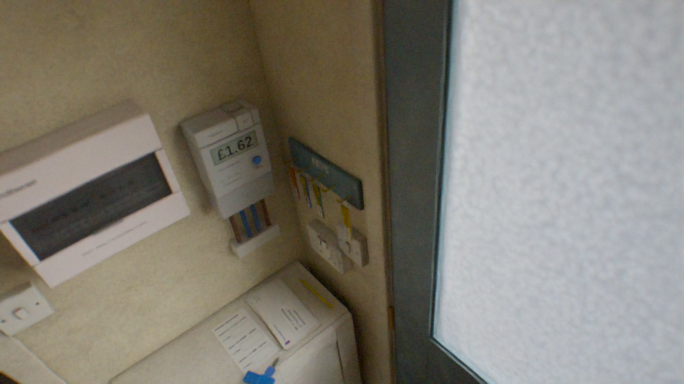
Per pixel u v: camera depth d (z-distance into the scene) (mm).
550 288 597
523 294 648
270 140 1048
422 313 899
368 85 655
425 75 573
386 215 827
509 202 585
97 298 921
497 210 610
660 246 434
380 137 708
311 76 806
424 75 574
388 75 632
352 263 1072
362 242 934
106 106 767
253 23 887
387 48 607
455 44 526
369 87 655
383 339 1104
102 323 956
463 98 564
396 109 654
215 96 903
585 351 594
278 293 1202
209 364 1053
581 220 504
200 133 833
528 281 627
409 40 566
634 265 470
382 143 719
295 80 863
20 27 630
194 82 860
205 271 1095
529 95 484
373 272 960
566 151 479
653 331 487
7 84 649
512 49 473
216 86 895
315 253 1259
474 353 844
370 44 608
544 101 472
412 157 677
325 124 850
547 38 434
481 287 725
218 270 1123
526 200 559
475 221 659
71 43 683
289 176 1136
